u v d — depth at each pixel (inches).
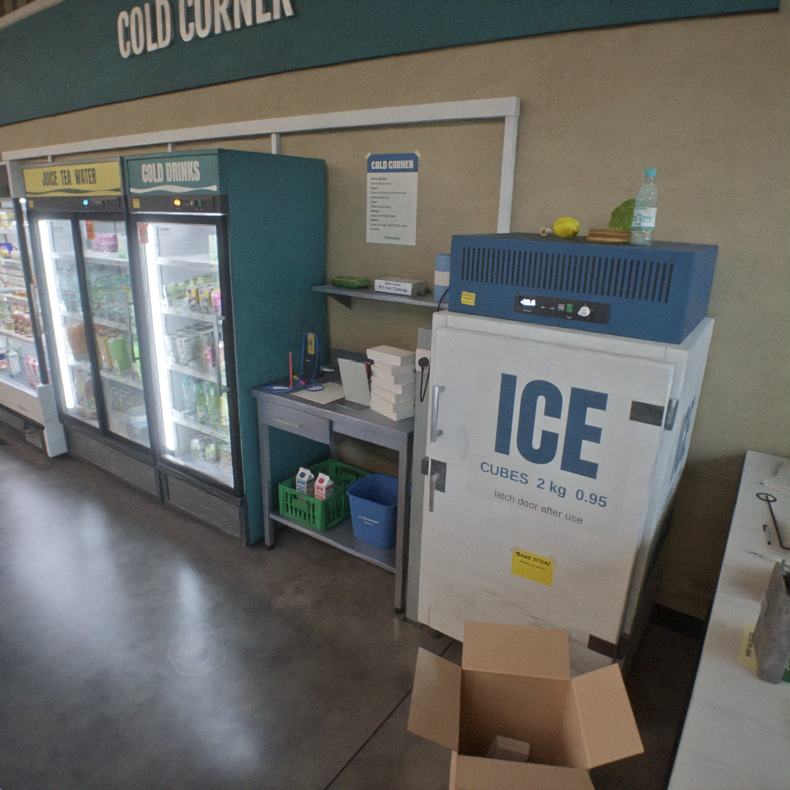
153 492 133.16
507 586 78.16
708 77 74.04
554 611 74.75
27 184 131.57
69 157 169.06
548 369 66.86
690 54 74.51
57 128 169.22
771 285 76.15
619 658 71.78
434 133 99.25
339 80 107.56
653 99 78.59
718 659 42.65
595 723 57.20
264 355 109.41
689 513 90.38
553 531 71.87
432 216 103.69
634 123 80.83
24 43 167.07
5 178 132.70
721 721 37.14
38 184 128.45
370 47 100.71
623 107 81.09
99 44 145.53
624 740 53.78
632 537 65.97
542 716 66.55
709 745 35.36
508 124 89.81
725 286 79.49
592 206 87.27
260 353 108.43
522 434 70.96
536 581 75.18
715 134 75.38
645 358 61.50
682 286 60.20
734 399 82.47
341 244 117.32
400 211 107.22
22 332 168.72
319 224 114.40
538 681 64.94
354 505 103.50
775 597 40.90
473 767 52.66
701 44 73.46
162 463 125.66
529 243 68.77
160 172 101.39
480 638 68.11
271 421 105.78
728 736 35.98
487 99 90.29
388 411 93.47
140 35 134.04
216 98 127.36
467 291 75.25
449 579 83.92
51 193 125.89
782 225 73.63
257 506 116.35
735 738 35.81
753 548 57.42
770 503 66.68
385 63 101.12
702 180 77.76
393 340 115.88
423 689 60.23
